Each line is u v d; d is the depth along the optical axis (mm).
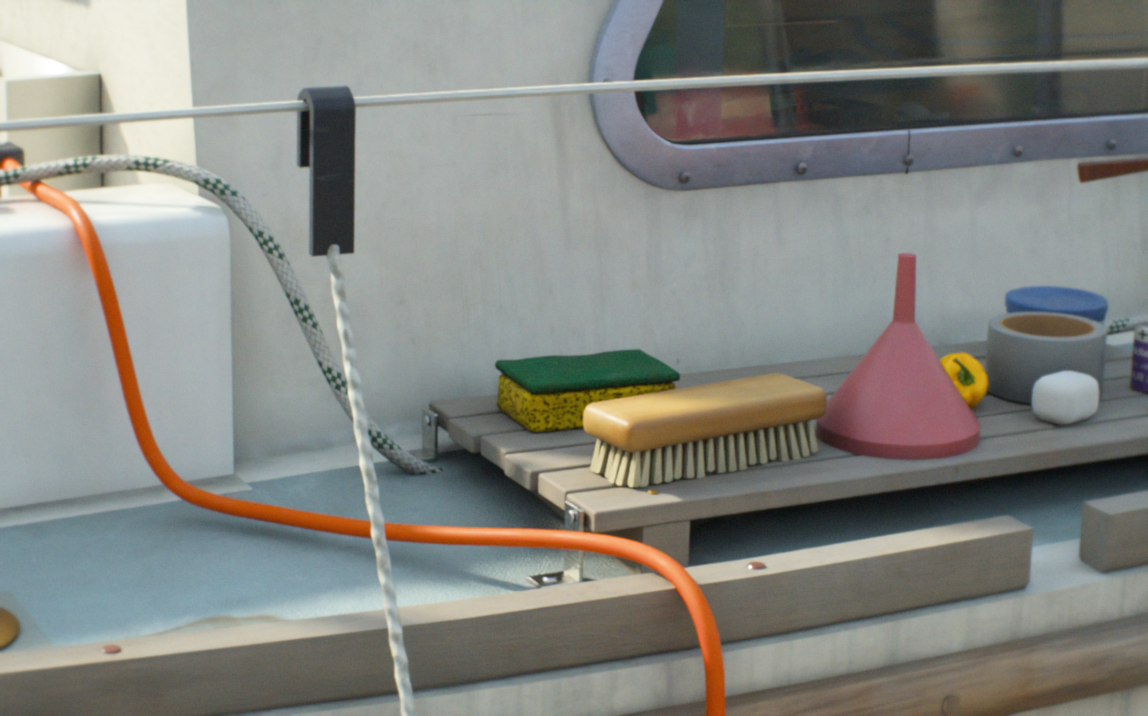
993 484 1685
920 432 1594
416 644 1342
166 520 1565
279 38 1669
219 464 1641
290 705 1326
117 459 1604
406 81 1719
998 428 1667
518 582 1498
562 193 1787
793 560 1447
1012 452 1612
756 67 1871
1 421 1557
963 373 1697
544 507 1614
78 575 1475
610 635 1391
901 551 1464
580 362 1683
